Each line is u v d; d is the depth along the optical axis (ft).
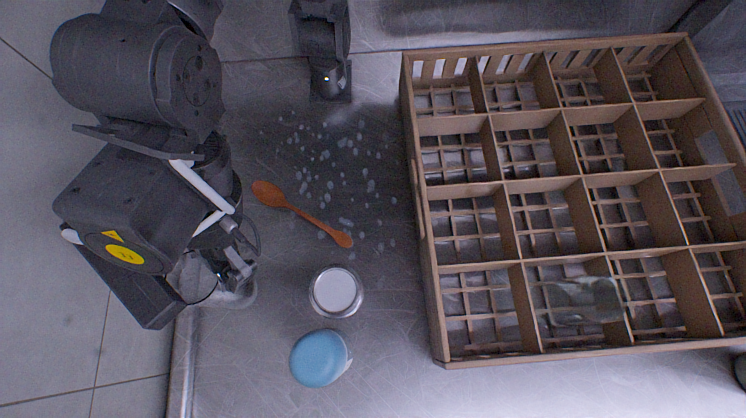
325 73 2.023
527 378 1.725
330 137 2.178
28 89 1.106
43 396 1.078
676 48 2.083
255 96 2.280
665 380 1.721
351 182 2.076
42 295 1.100
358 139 2.173
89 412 1.244
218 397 1.701
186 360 1.692
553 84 1.967
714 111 1.888
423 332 1.797
